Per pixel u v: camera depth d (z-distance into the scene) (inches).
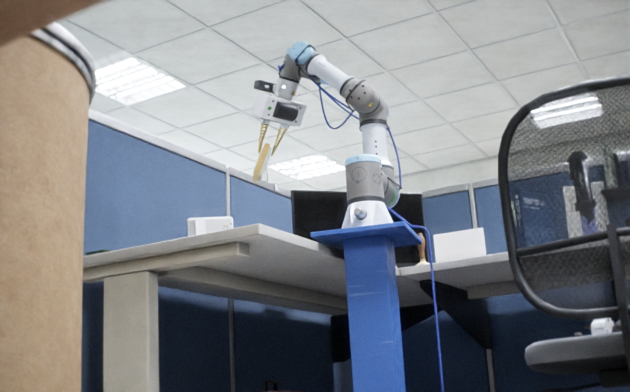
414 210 110.81
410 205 110.88
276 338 103.08
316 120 235.82
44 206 37.90
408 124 243.20
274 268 75.35
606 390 97.55
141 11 165.67
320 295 91.74
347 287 69.02
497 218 110.91
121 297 67.70
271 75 202.35
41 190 37.85
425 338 112.06
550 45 191.96
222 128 238.20
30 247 36.39
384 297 67.74
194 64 193.29
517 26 181.32
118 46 180.94
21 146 36.98
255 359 97.75
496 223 110.81
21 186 36.53
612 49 195.20
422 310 110.18
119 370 65.87
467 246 85.78
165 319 84.07
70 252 40.12
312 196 107.26
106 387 66.19
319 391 110.22
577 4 171.41
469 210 113.40
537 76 210.71
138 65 196.23
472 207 113.17
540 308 57.19
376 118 78.50
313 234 68.84
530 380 102.93
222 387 90.51
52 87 39.90
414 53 193.66
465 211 113.66
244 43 183.72
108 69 195.87
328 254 70.16
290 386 103.70
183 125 233.82
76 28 170.82
